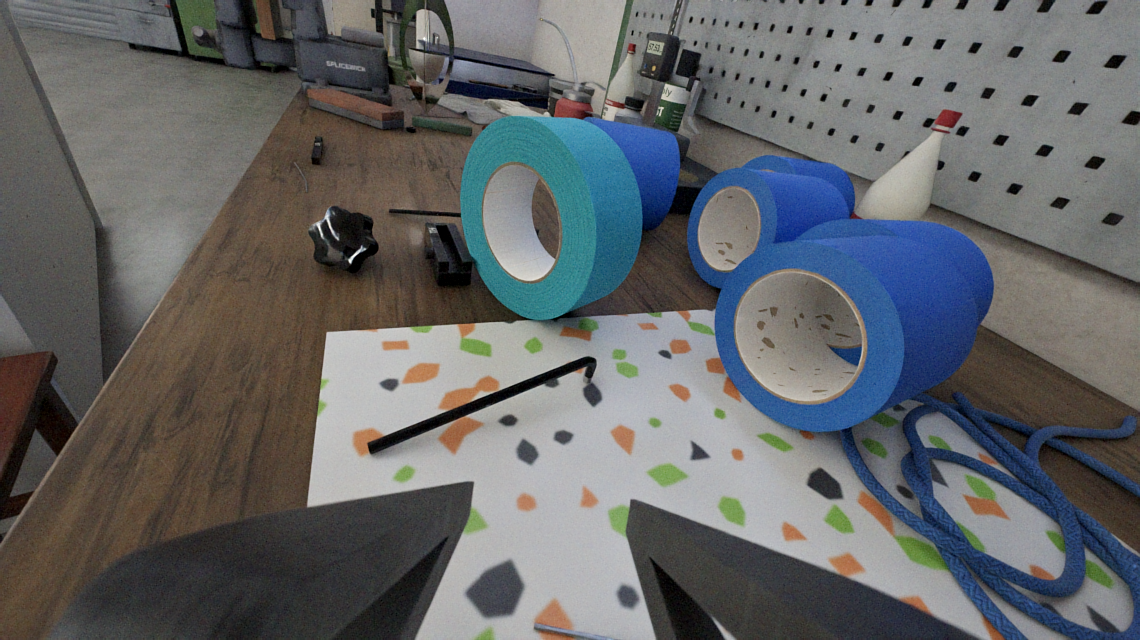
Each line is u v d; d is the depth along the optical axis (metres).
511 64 1.454
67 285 1.089
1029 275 0.453
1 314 0.672
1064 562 0.221
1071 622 0.186
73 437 0.176
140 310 1.396
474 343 0.274
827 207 0.374
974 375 0.375
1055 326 0.437
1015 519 0.240
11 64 1.246
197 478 0.172
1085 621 0.195
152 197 2.016
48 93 2.897
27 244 0.906
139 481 0.167
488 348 0.273
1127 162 0.363
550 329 0.303
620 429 0.237
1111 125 0.370
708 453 0.235
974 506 0.242
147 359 0.215
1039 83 0.408
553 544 0.177
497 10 1.673
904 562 0.202
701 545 0.076
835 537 0.206
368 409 0.215
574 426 0.232
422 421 0.203
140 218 1.847
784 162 0.469
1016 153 0.425
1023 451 0.296
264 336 0.245
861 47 0.554
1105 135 0.373
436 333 0.275
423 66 0.749
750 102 0.721
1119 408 0.377
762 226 0.361
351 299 0.289
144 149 2.449
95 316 1.260
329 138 0.572
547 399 0.245
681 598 0.089
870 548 0.205
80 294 1.179
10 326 0.685
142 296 1.451
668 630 0.084
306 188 0.421
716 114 0.793
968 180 0.461
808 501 0.221
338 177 0.464
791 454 0.247
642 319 0.340
